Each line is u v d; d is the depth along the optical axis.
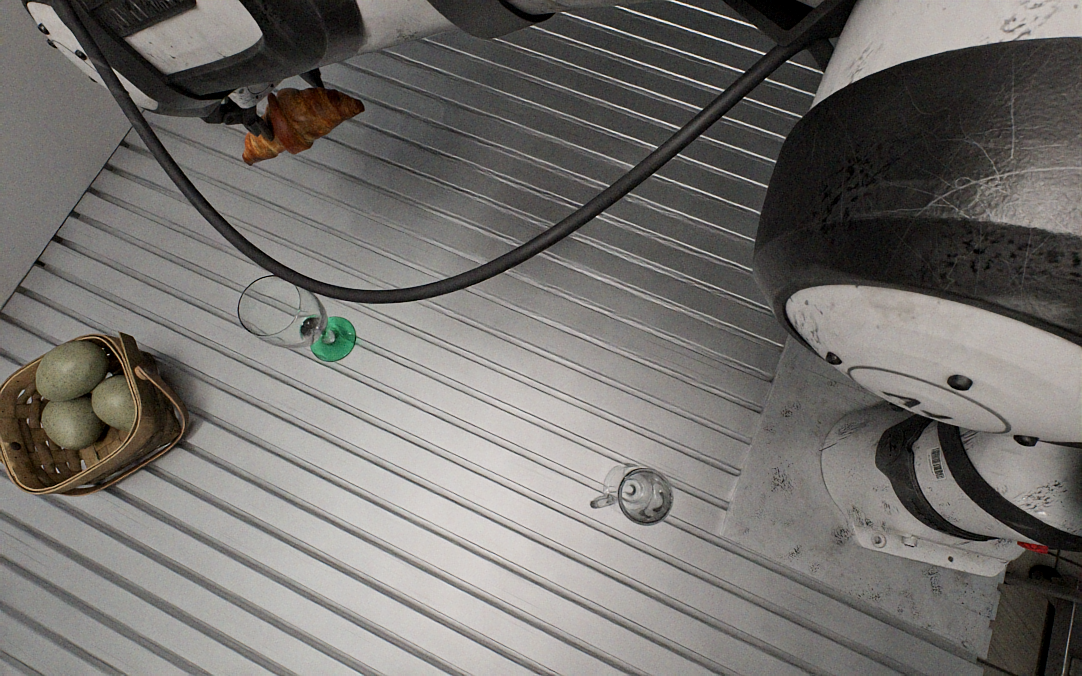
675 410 0.640
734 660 0.560
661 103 0.735
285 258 0.697
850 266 0.096
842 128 0.100
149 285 0.695
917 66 0.089
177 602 0.596
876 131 0.092
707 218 0.688
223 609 0.592
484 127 0.736
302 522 0.612
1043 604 1.202
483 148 0.728
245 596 0.594
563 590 0.594
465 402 0.640
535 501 0.608
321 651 0.578
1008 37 0.083
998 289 0.080
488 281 0.678
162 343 0.674
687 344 0.660
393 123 0.743
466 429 0.644
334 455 0.630
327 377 0.654
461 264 0.685
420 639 0.576
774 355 0.640
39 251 0.710
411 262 0.699
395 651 0.574
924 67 0.088
